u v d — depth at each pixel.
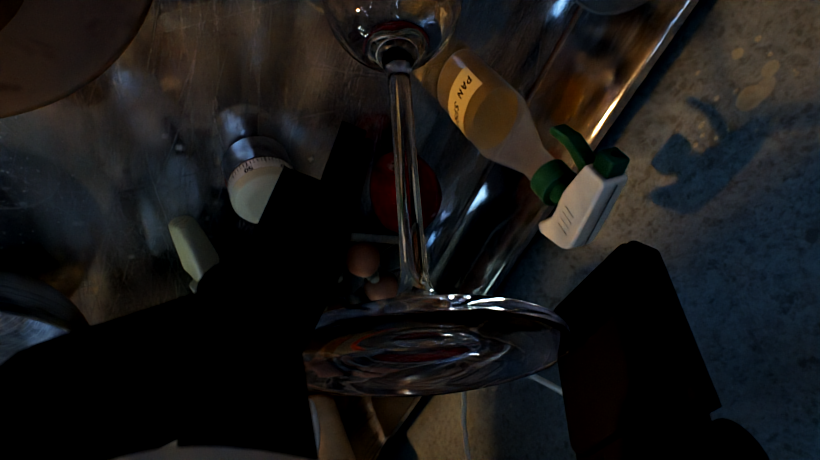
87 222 0.451
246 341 0.060
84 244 0.465
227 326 0.060
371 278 0.600
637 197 0.502
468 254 0.653
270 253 0.077
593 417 0.100
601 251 0.536
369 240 0.571
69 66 0.225
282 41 0.408
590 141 0.499
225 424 0.053
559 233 0.391
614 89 0.474
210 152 0.451
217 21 0.378
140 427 0.062
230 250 0.542
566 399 0.111
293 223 0.083
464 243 0.659
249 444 0.052
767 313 0.406
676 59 0.469
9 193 0.405
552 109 0.535
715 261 0.439
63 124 0.385
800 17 0.387
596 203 0.347
